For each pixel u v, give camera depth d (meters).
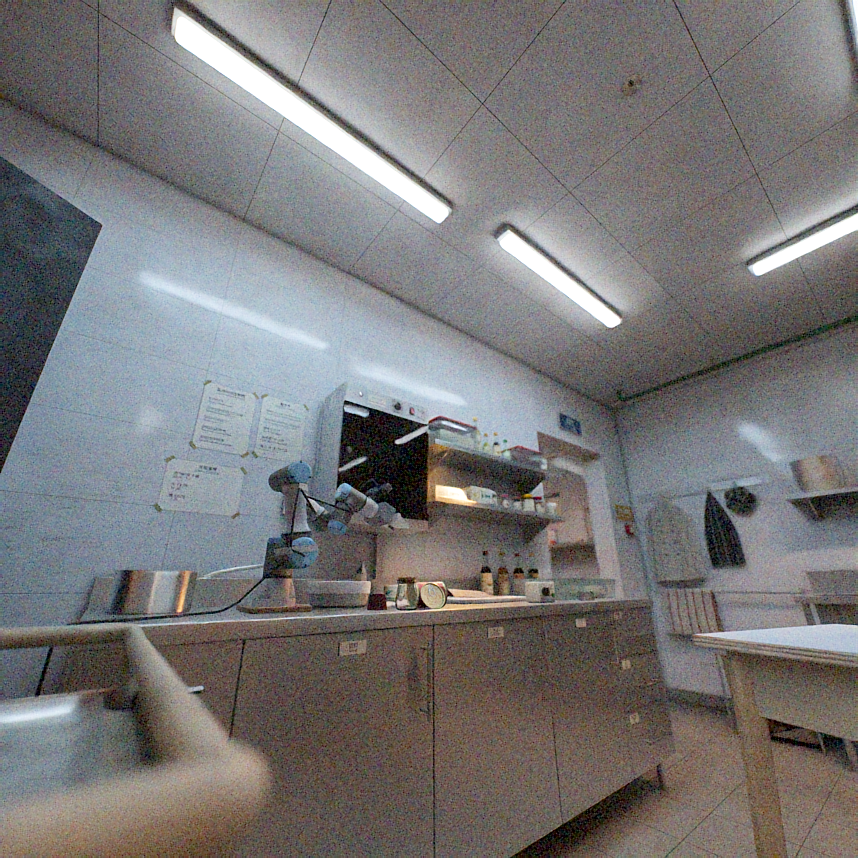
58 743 0.442
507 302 2.613
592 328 2.880
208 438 1.615
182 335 1.668
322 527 1.340
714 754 2.208
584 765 1.461
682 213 1.982
